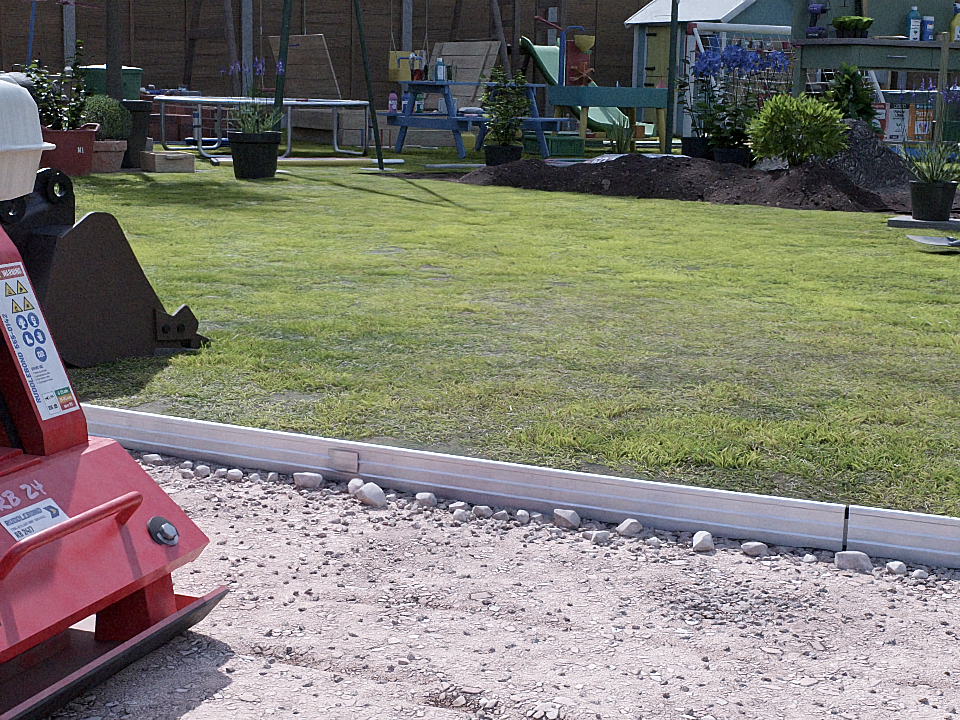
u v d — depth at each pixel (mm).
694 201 6911
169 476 2242
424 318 3334
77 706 1417
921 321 3466
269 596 1744
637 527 2005
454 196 6922
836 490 2033
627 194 7353
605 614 1709
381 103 16245
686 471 2102
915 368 2909
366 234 5196
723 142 8903
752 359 2982
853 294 3975
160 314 2854
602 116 14612
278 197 6626
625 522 2008
